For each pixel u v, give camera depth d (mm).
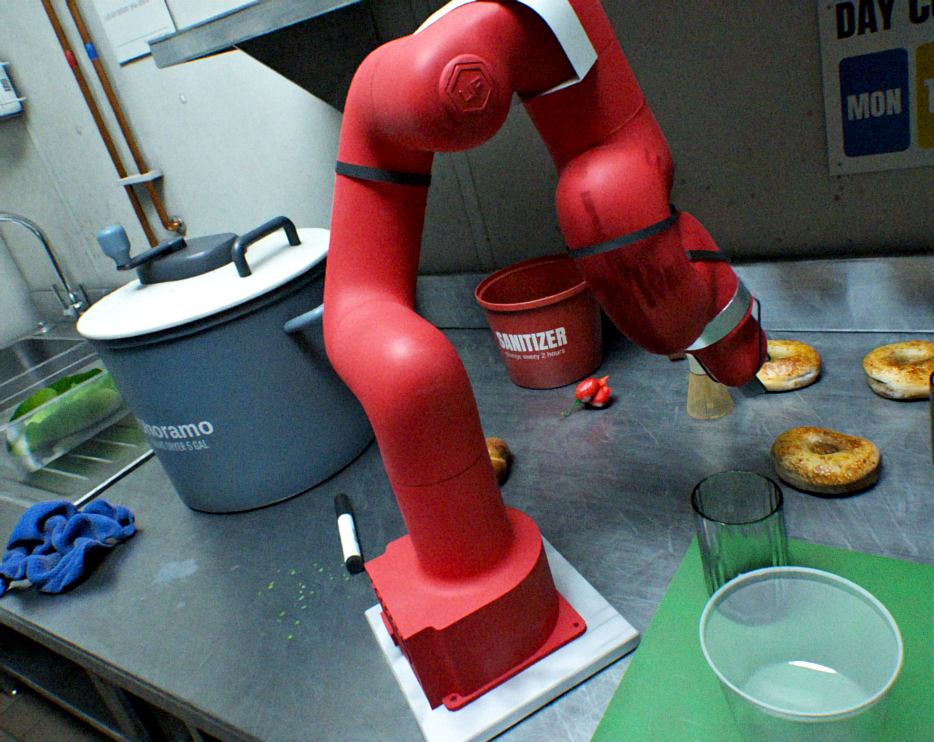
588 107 510
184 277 910
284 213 1441
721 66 900
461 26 467
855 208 894
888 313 905
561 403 971
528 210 1142
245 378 859
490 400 1031
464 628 548
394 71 482
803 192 917
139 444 1230
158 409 878
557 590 649
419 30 522
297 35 1026
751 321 635
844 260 905
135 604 819
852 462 669
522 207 1145
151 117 1521
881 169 856
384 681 627
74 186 1798
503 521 580
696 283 545
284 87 1290
